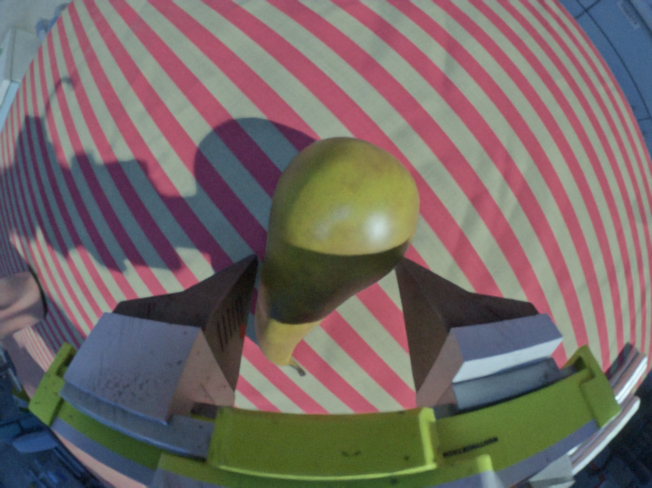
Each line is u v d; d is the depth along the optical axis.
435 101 0.130
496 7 0.111
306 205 0.085
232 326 0.086
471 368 0.053
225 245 0.153
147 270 0.161
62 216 0.167
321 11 0.127
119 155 0.152
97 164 0.155
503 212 0.134
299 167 0.091
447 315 0.068
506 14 0.111
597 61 0.101
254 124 0.141
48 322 0.193
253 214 0.148
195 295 0.079
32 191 0.171
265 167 0.144
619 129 0.109
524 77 0.119
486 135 0.129
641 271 0.121
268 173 0.144
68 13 0.136
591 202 0.124
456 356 0.056
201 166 0.147
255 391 0.166
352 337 0.153
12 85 0.196
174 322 0.065
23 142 0.166
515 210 0.133
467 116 0.129
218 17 0.132
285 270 0.098
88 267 0.169
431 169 0.136
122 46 0.140
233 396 0.079
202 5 0.131
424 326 0.080
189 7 0.132
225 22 0.133
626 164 0.112
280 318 0.111
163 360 0.051
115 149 0.152
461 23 0.119
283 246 0.093
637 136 0.104
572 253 0.131
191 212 0.152
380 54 0.129
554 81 0.115
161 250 0.158
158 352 0.053
